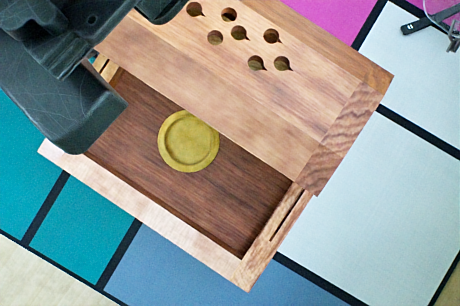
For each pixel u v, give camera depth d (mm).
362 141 517
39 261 517
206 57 349
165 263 515
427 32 520
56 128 274
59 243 515
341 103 350
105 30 258
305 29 369
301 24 372
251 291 514
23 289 516
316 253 515
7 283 516
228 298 514
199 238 413
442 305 515
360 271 514
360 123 349
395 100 518
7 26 263
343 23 520
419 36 520
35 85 283
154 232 515
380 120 518
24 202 516
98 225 516
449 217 516
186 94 353
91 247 515
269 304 514
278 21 360
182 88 353
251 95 348
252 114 349
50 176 517
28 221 516
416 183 516
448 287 516
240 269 412
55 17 257
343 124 348
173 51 350
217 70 349
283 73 351
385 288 514
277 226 410
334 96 350
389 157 517
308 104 349
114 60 356
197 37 351
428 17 510
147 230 516
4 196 516
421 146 517
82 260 515
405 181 517
